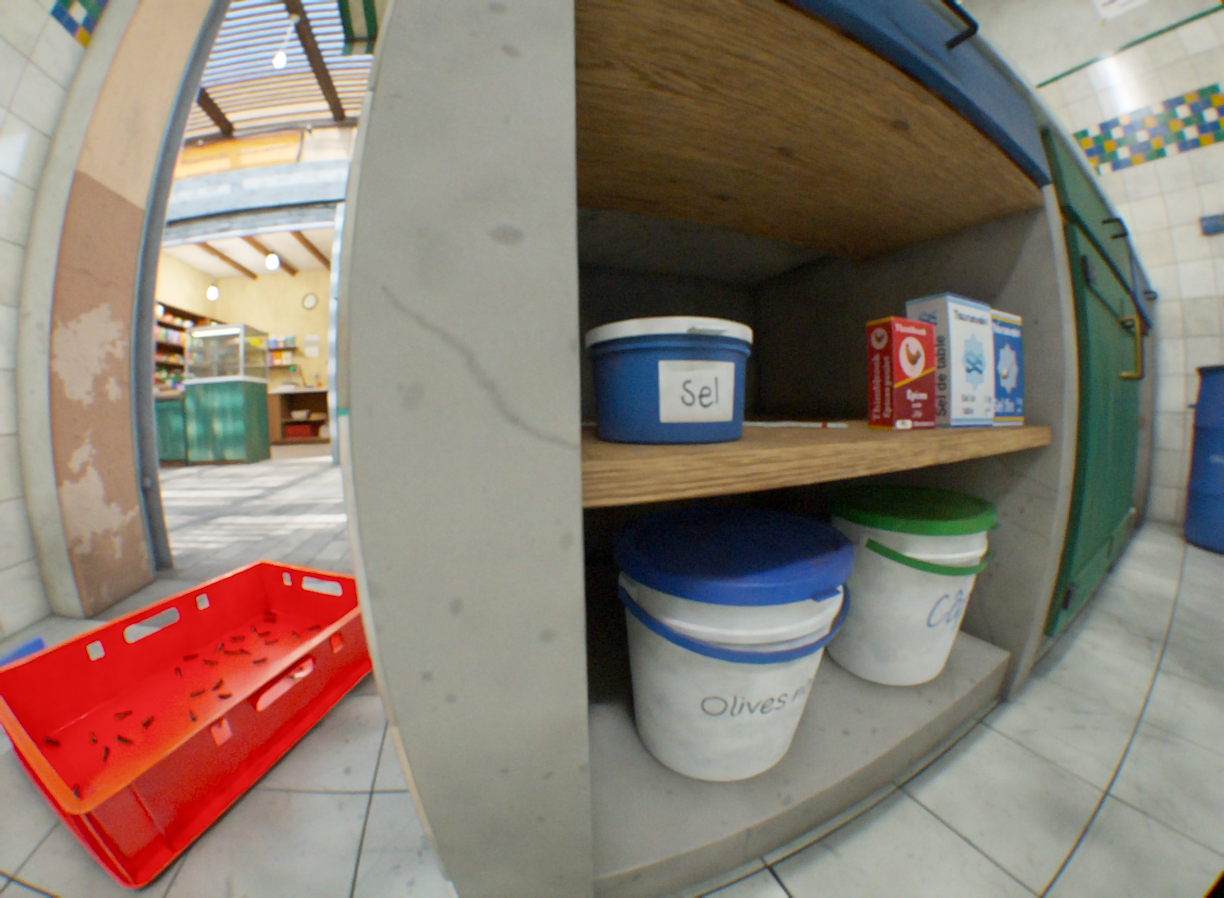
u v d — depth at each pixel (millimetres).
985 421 352
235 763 300
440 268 148
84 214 487
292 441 5440
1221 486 433
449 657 159
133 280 698
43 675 247
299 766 358
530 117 151
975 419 349
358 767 380
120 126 509
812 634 287
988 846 192
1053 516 354
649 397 238
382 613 151
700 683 297
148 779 194
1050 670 392
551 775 176
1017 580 396
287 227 2976
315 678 466
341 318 140
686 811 279
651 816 277
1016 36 895
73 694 282
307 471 2857
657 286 935
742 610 277
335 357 3226
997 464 440
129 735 296
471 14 138
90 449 588
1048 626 380
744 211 512
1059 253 328
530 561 166
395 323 145
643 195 482
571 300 163
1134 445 522
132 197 628
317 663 476
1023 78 264
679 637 287
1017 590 394
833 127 302
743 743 297
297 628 682
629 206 514
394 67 132
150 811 176
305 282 5701
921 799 281
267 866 215
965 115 258
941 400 354
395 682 153
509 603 165
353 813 310
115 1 354
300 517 1534
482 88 144
